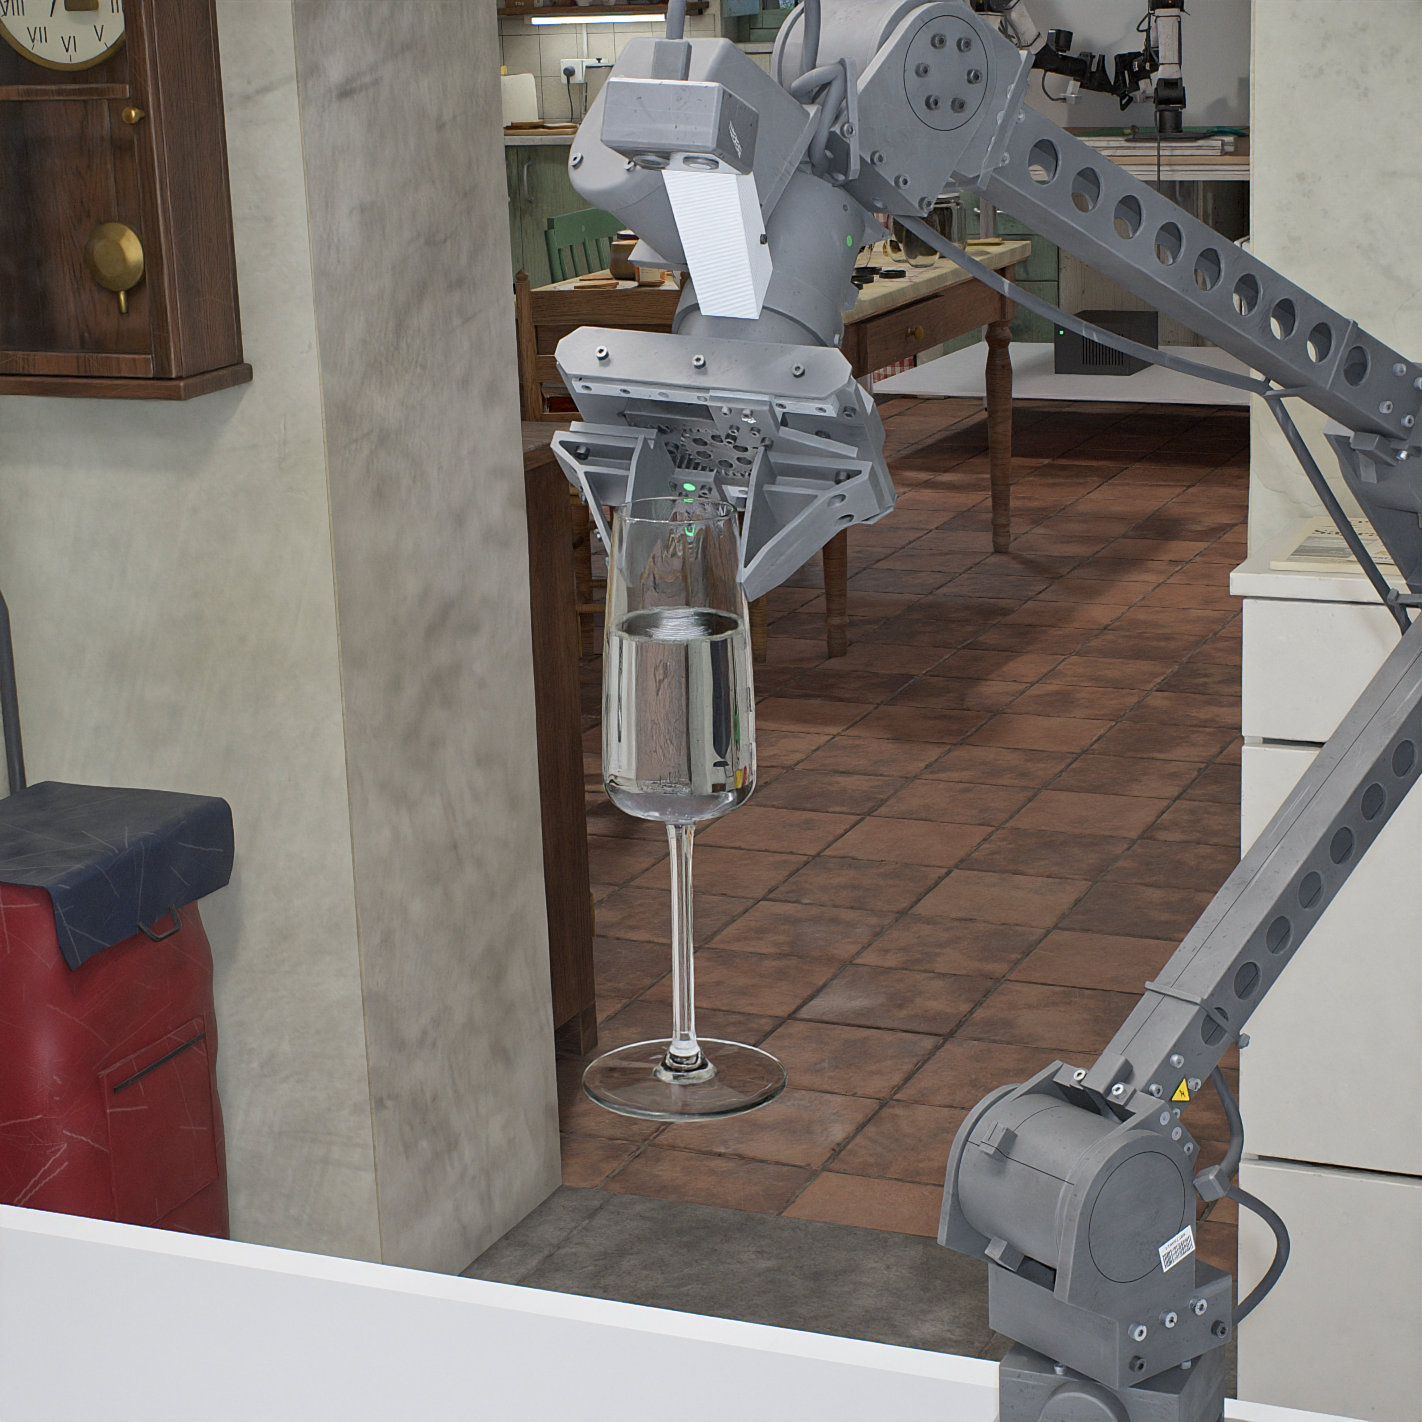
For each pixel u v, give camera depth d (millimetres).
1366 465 1396
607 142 1018
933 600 7065
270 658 3286
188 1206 3252
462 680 3514
